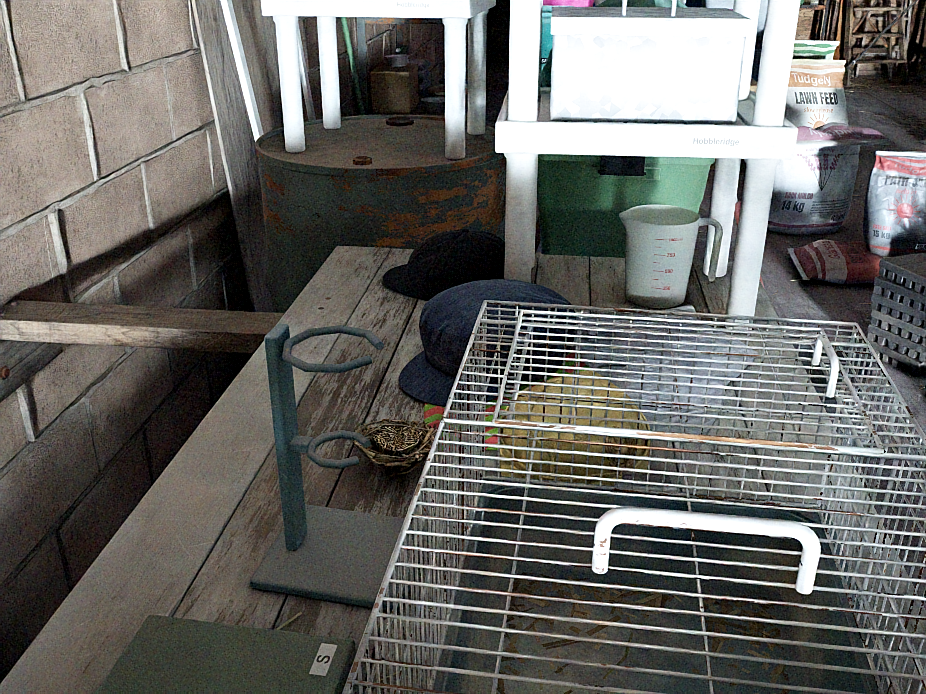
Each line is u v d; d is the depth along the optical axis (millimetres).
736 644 774
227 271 2674
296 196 1810
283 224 1870
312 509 944
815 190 4294
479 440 813
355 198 1760
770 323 1415
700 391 1176
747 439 556
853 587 700
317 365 751
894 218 3685
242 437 1100
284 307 1964
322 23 2004
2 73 1561
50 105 1715
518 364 655
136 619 809
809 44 5445
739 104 1441
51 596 1807
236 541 914
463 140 1813
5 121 1579
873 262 3703
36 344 1641
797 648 765
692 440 571
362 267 1653
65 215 1790
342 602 827
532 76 1253
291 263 1894
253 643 752
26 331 1541
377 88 4107
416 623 552
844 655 669
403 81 4082
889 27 8342
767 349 680
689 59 1259
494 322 745
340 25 3803
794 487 998
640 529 843
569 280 1592
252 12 2672
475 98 2007
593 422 912
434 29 6323
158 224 2200
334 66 2049
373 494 990
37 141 1680
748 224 1307
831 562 749
